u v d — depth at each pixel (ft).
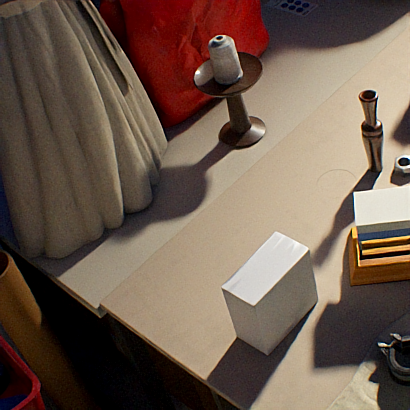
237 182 4.221
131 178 4.252
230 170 4.442
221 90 4.291
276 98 4.793
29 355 4.233
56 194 4.059
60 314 6.876
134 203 4.319
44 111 3.862
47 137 3.911
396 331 3.371
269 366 3.399
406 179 3.978
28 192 4.044
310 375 3.322
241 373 3.404
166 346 3.587
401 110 4.341
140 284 3.875
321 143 4.292
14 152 3.912
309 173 4.154
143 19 4.363
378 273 3.543
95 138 3.989
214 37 4.208
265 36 5.024
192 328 3.627
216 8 4.575
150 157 4.408
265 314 3.286
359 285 3.588
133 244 4.209
